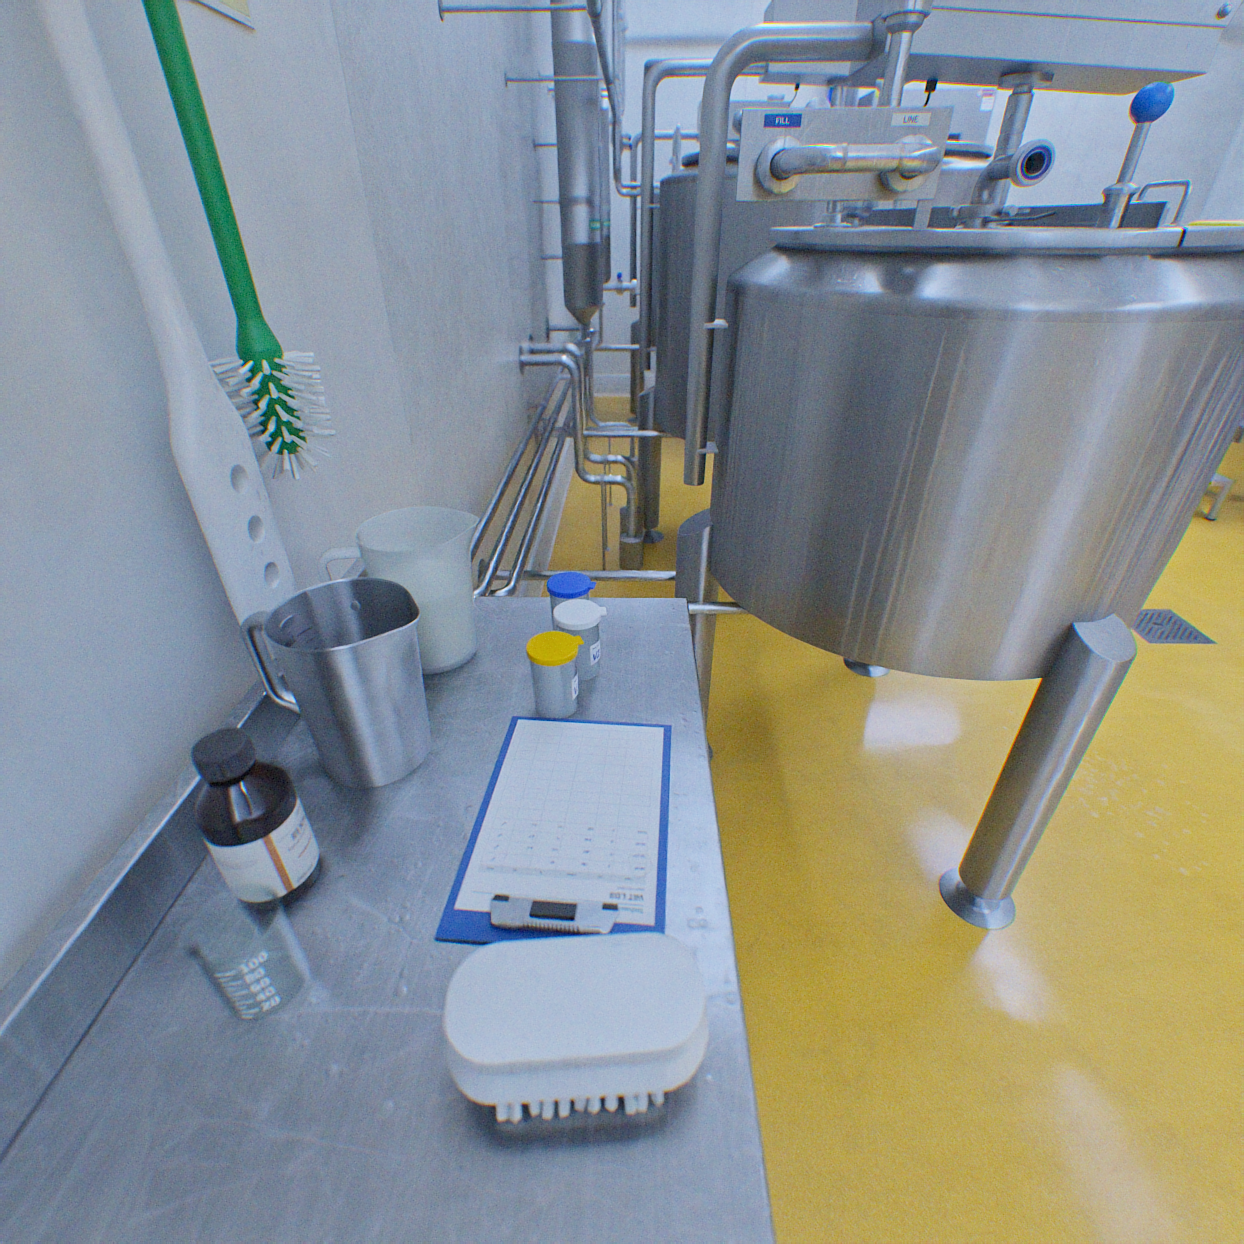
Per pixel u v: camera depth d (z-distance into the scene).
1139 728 1.946
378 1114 0.364
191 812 0.496
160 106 0.559
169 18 0.487
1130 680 2.148
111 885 0.424
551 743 0.616
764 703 2.058
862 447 1.009
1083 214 0.981
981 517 0.980
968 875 1.403
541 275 2.831
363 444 0.982
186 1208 0.330
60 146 0.462
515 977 0.353
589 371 3.120
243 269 0.578
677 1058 0.344
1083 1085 1.147
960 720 1.983
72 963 0.391
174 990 0.424
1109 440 0.902
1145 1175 1.039
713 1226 0.323
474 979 0.353
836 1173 1.044
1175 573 2.789
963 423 0.923
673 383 2.422
